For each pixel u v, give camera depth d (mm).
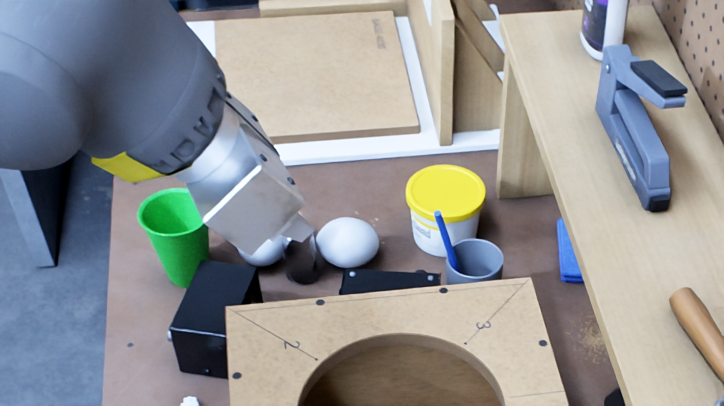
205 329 1202
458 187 1374
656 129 1151
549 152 1118
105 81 609
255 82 1577
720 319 977
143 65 626
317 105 1549
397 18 1729
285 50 1631
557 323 1337
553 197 1487
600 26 1190
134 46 615
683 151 1129
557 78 1202
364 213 1449
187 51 655
